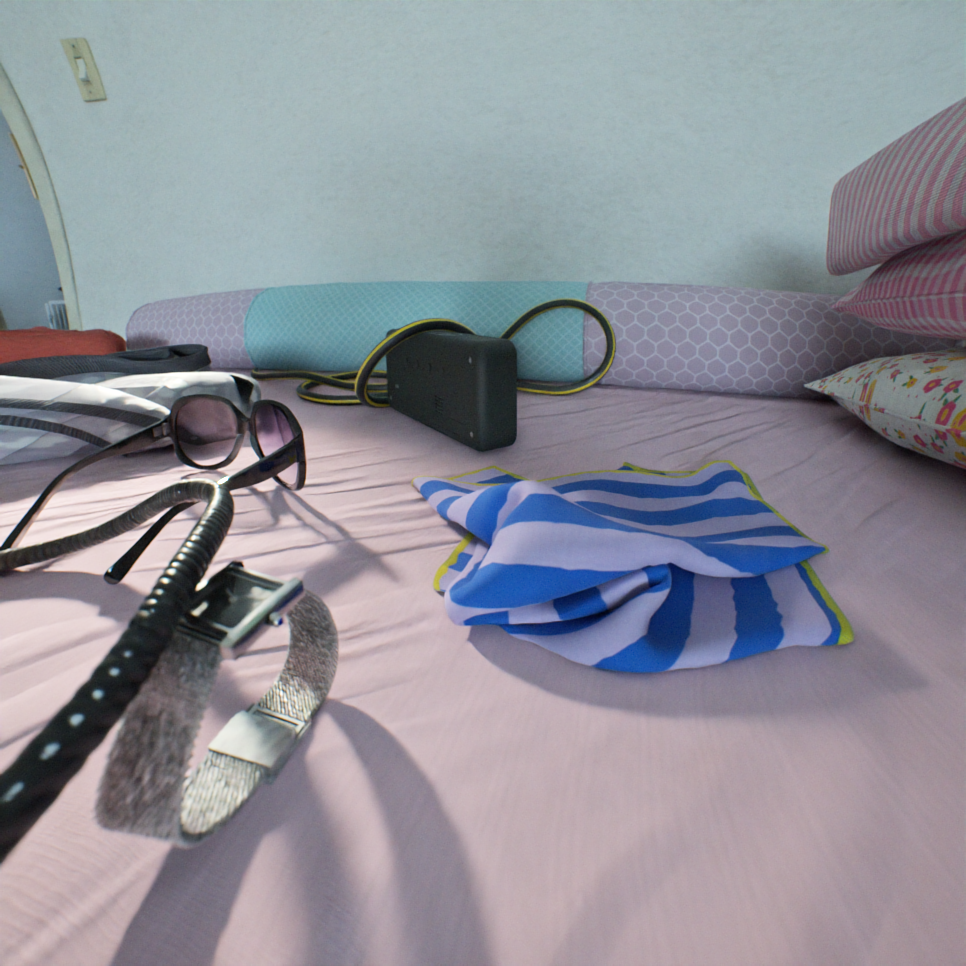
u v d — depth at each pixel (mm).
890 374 313
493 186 783
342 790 101
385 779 104
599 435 431
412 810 96
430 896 83
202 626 94
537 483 207
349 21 789
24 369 412
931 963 85
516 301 639
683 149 680
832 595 169
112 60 978
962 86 562
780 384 537
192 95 931
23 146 1107
